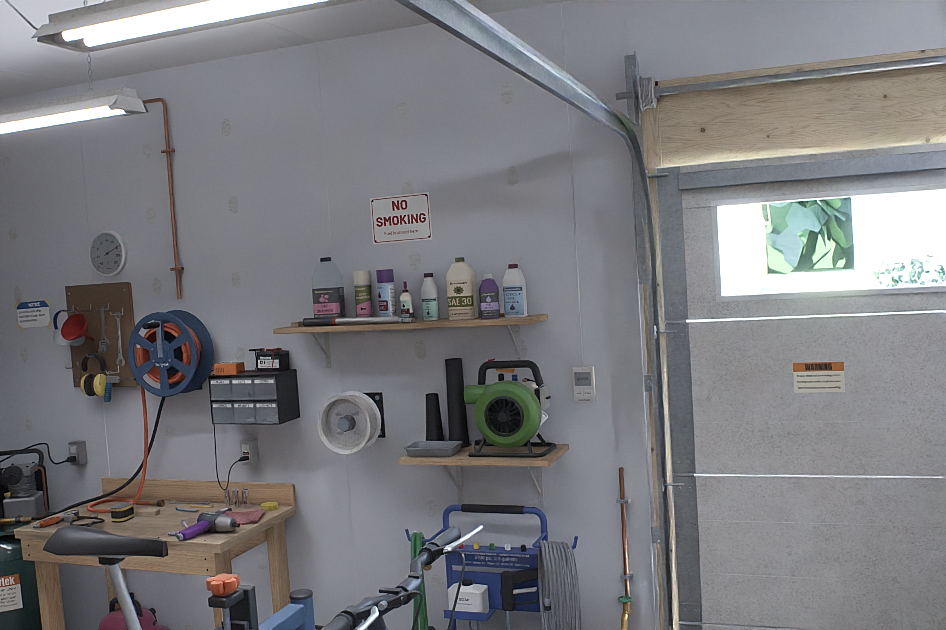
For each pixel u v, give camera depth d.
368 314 3.537
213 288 3.874
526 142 3.359
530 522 3.464
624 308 3.280
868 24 2.935
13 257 4.250
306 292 3.721
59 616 3.731
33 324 4.236
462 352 3.507
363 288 3.527
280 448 3.819
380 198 3.574
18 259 4.240
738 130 3.100
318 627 3.742
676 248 3.147
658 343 3.198
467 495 3.544
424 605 3.479
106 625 3.677
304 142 3.672
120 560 1.868
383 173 3.565
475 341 3.485
